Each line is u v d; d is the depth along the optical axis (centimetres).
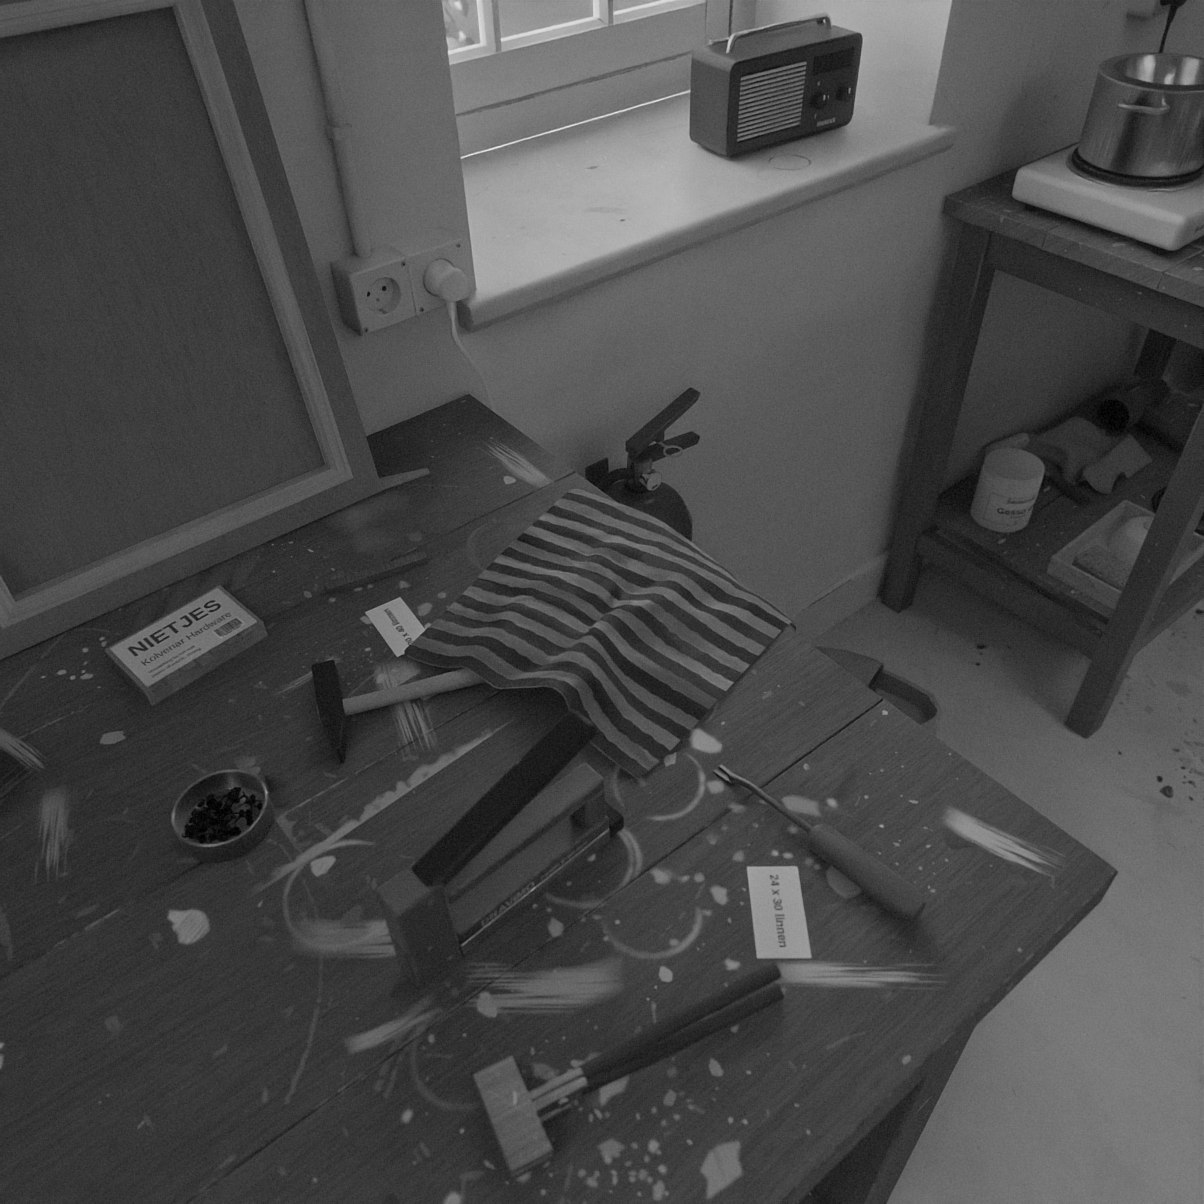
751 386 156.2
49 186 80.7
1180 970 157.4
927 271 169.6
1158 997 154.4
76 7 76.0
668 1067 62.6
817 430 174.3
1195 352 268.3
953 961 67.0
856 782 77.9
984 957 67.2
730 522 172.6
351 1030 64.9
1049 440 220.8
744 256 139.7
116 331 87.5
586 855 73.1
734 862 73.1
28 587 91.0
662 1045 62.1
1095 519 201.1
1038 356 212.0
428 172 103.6
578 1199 57.4
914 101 149.7
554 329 125.3
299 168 95.2
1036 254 156.5
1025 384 215.2
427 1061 63.3
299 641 91.2
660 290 133.1
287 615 93.8
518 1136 57.7
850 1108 60.5
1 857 75.3
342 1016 65.6
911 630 213.8
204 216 88.3
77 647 91.5
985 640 211.0
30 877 74.0
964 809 75.8
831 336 162.4
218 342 93.0
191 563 97.4
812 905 70.4
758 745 80.8
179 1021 65.7
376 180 100.6
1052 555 193.6
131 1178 58.9
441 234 106.2
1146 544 162.5
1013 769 186.6
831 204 145.4
